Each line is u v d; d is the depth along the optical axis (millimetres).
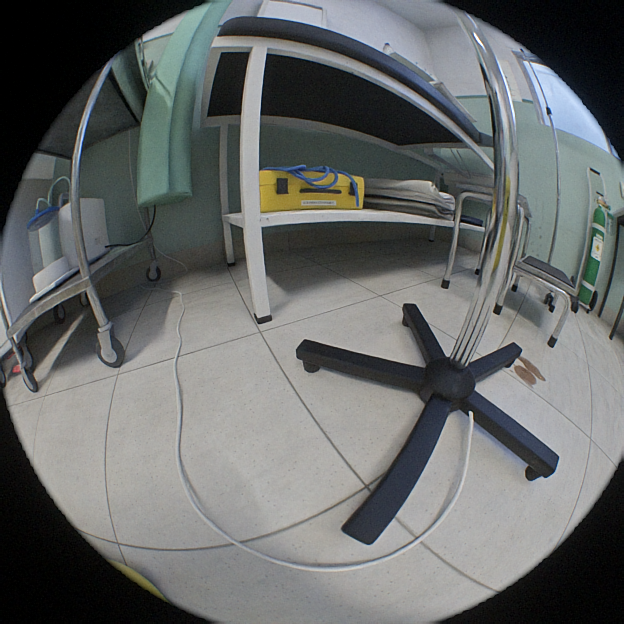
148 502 95
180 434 195
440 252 1153
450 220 684
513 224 123
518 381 257
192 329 406
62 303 400
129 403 210
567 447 99
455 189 1297
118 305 508
